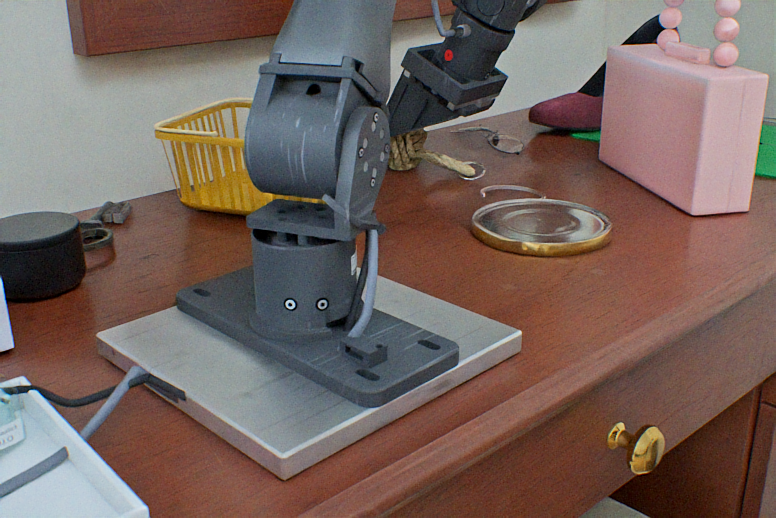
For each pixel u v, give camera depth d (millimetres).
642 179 850
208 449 439
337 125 464
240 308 537
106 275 655
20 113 758
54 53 764
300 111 475
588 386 513
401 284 633
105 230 719
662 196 814
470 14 815
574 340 547
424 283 635
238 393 460
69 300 613
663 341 565
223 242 720
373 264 489
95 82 796
